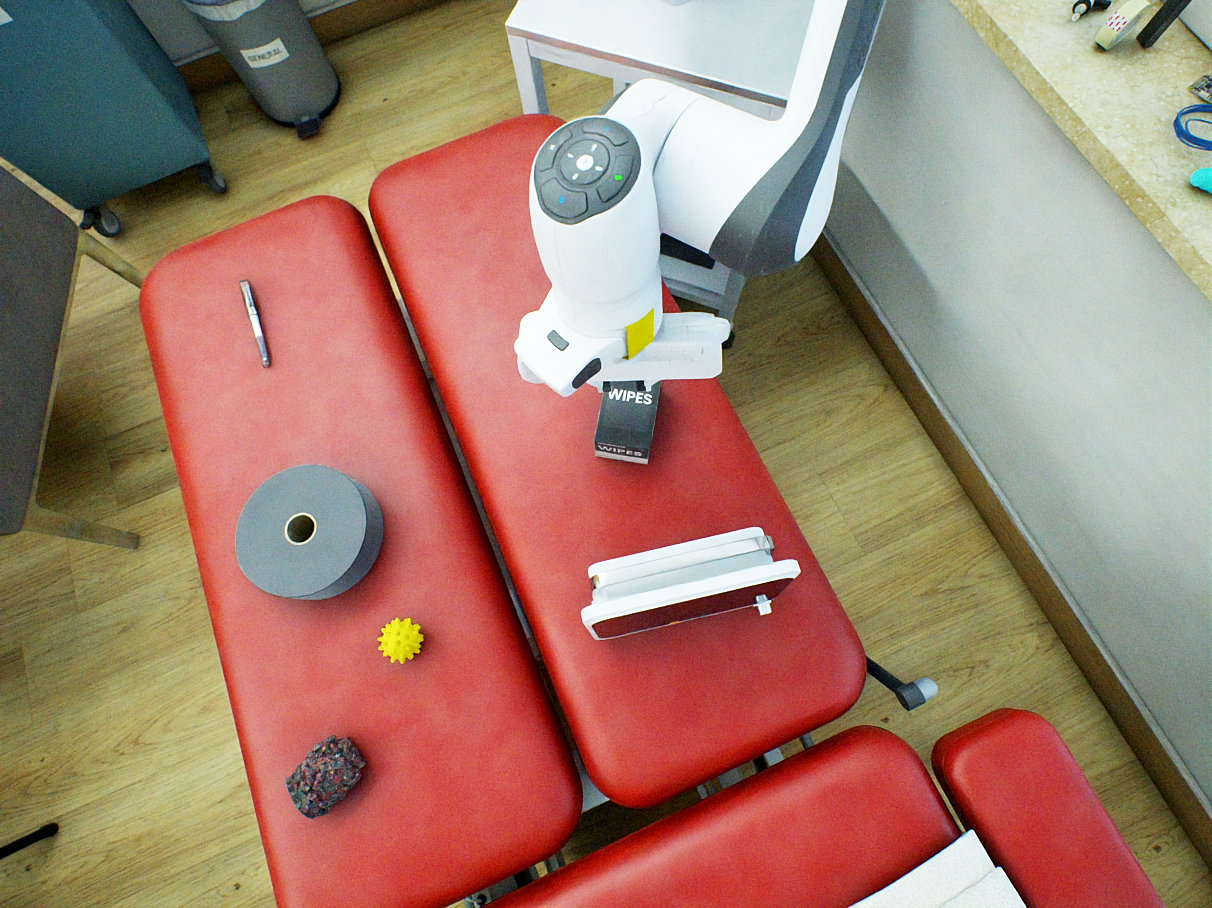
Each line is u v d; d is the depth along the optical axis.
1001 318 1.080
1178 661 1.026
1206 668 0.980
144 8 1.615
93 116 1.419
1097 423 0.983
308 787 0.636
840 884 0.620
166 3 1.625
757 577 0.556
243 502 0.775
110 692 1.345
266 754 0.689
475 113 1.764
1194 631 0.973
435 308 0.846
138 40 1.469
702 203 0.420
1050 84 0.796
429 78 1.812
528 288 0.841
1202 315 0.772
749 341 1.507
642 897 0.628
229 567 0.753
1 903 1.236
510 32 0.880
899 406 1.437
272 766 0.684
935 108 1.027
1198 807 1.102
